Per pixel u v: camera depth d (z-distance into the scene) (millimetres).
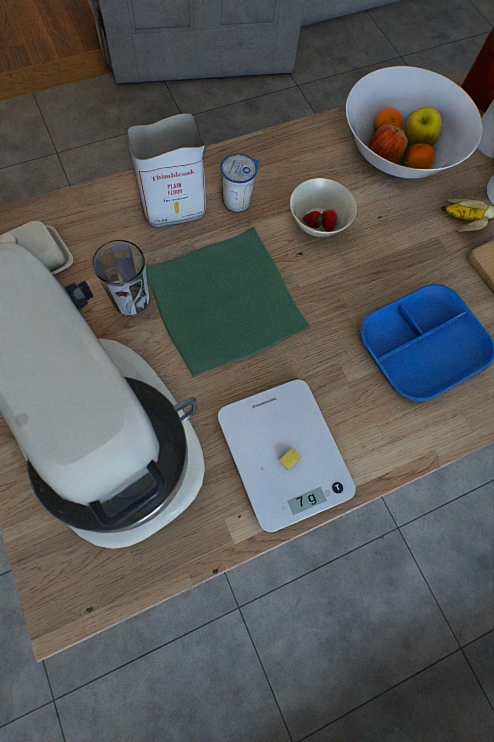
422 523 1687
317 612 1569
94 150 2181
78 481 461
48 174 2120
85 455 463
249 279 938
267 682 1492
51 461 459
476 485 1745
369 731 1462
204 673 1490
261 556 1619
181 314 904
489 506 1721
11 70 2322
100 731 1423
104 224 968
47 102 2265
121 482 504
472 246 1001
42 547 752
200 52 2242
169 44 2184
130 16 2049
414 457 837
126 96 2307
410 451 840
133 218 977
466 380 894
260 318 910
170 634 1522
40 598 727
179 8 2055
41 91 2287
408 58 2512
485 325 937
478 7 2690
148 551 759
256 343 890
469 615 1592
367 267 968
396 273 967
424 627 1571
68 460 460
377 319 920
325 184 977
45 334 504
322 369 885
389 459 833
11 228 952
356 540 1654
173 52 2222
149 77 2317
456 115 1036
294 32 2224
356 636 1551
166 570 751
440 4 2680
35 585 733
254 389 864
